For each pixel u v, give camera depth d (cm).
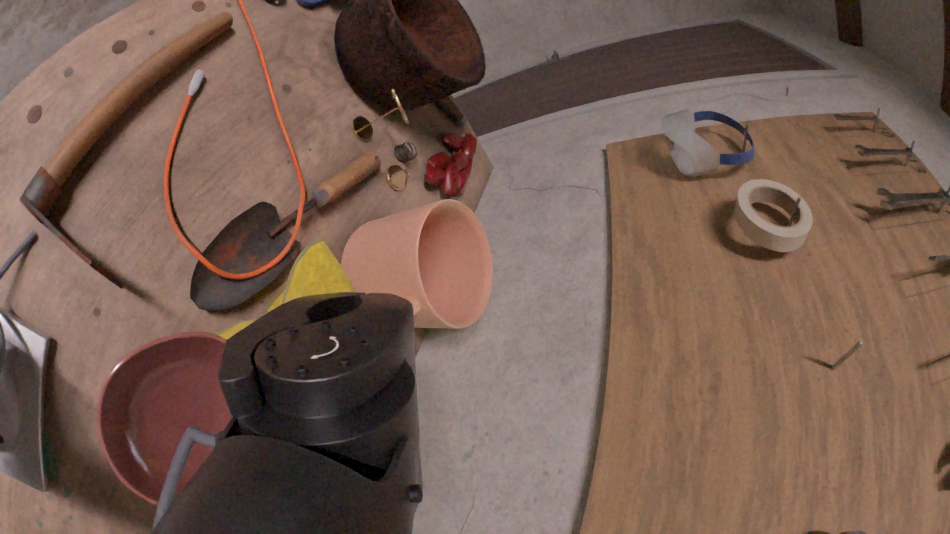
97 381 11.8
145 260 18.2
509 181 72.4
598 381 32.8
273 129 31.2
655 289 34.8
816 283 21.8
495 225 63.2
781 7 71.9
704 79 63.9
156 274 19.2
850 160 24.3
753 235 27.3
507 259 54.6
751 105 47.6
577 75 106.3
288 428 6.7
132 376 14.2
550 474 27.9
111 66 12.1
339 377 7.6
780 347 21.4
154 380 16.6
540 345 40.1
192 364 20.3
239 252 26.7
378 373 8.9
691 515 16.8
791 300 23.1
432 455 35.8
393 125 49.9
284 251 30.0
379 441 7.4
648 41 104.4
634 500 20.7
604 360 34.2
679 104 60.9
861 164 22.4
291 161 33.5
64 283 10.3
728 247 32.1
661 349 29.6
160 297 19.3
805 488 11.3
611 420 27.5
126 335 15.6
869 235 18.2
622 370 30.6
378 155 42.9
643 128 61.2
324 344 9.3
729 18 87.1
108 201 14.7
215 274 23.9
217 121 24.8
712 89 58.6
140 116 16.7
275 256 30.1
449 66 51.5
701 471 19.2
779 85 46.1
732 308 27.4
